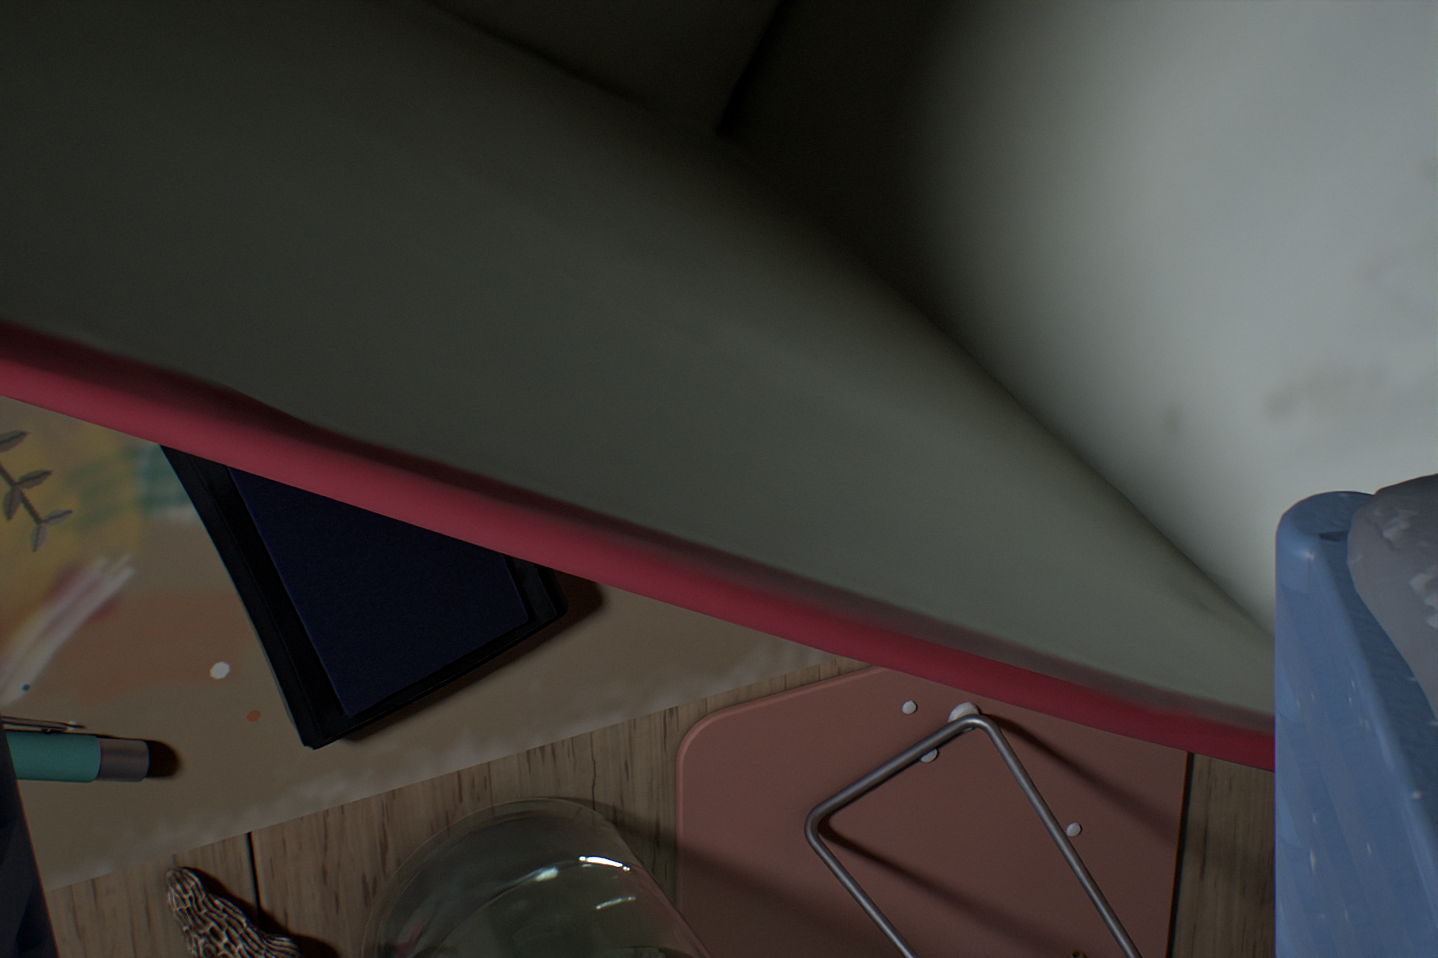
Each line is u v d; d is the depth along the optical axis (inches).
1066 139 20.90
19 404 25.05
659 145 22.26
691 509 14.97
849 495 16.63
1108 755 32.64
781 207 22.47
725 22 23.43
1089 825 33.03
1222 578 18.85
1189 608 18.19
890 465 17.70
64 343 12.52
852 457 17.42
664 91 23.46
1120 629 17.01
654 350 17.24
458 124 19.56
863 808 31.39
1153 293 19.93
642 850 30.50
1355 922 3.77
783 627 14.57
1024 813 32.49
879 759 31.16
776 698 30.17
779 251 21.04
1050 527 18.21
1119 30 20.76
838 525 16.09
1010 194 21.21
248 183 15.94
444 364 15.09
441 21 22.63
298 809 28.31
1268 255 19.24
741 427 16.69
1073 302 20.49
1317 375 18.74
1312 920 4.10
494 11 22.85
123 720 26.98
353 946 29.43
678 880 30.77
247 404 12.98
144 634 26.65
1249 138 19.63
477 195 17.99
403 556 26.57
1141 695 16.12
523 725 29.02
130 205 14.73
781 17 23.65
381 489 13.17
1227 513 19.00
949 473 18.17
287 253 15.37
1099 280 20.36
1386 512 3.95
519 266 17.38
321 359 14.16
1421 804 3.50
